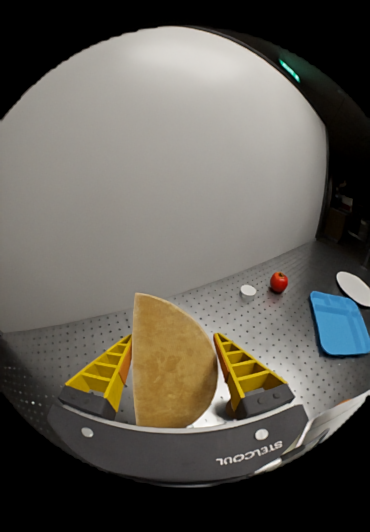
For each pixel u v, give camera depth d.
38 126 0.125
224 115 0.297
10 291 0.210
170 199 0.345
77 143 0.196
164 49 0.127
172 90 0.216
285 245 0.715
